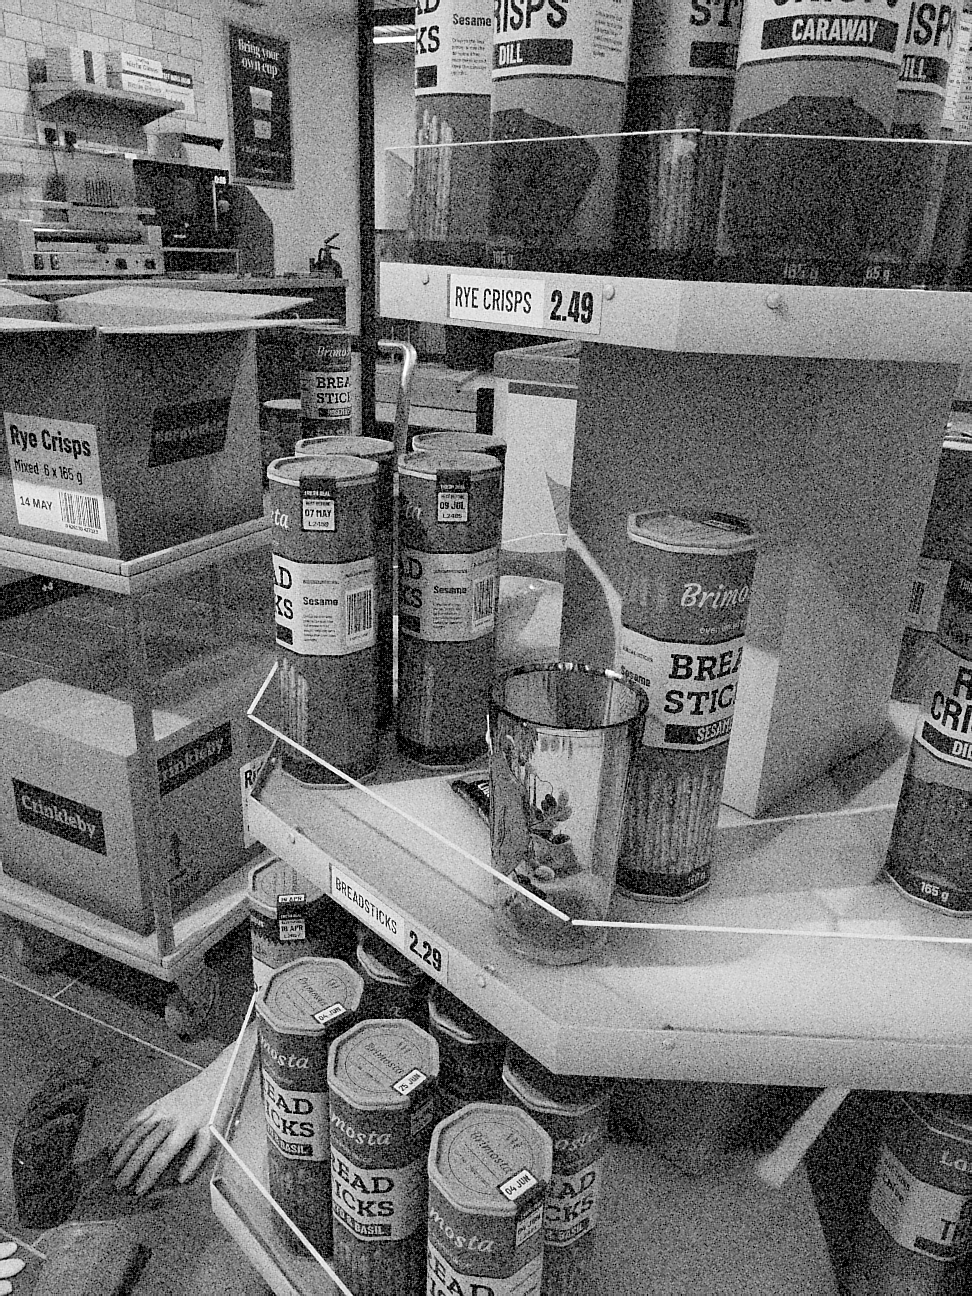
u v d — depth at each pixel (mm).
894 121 527
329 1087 663
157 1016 1503
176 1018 1419
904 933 614
